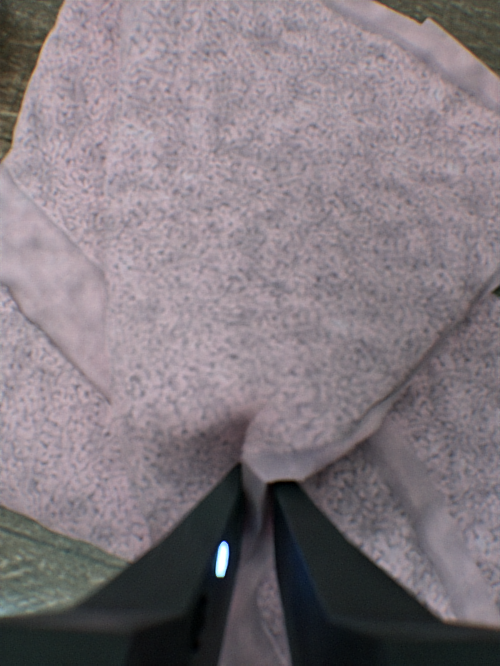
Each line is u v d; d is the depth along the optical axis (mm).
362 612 65
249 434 114
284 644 114
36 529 149
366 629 51
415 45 152
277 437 106
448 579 123
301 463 104
